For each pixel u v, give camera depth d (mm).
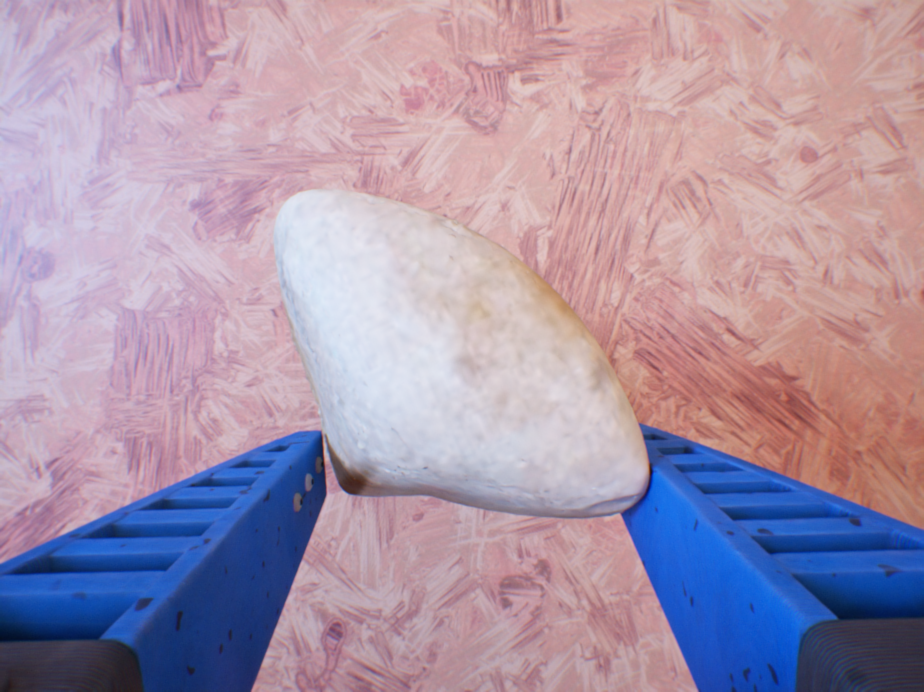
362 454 92
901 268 223
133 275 237
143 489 240
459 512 235
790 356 226
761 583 56
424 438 82
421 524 235
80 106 236
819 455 227
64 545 69
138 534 75
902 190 222
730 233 226
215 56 233
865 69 222
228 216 235
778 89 223
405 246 83
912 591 58
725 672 65
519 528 234
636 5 225
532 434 82
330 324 85
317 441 112
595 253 229
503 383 81
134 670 50
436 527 235
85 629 59
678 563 79
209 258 236
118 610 59
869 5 221
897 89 221
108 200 237
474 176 230
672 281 228
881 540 66
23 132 237
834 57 222
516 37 227
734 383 228
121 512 78
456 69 229
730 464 89
